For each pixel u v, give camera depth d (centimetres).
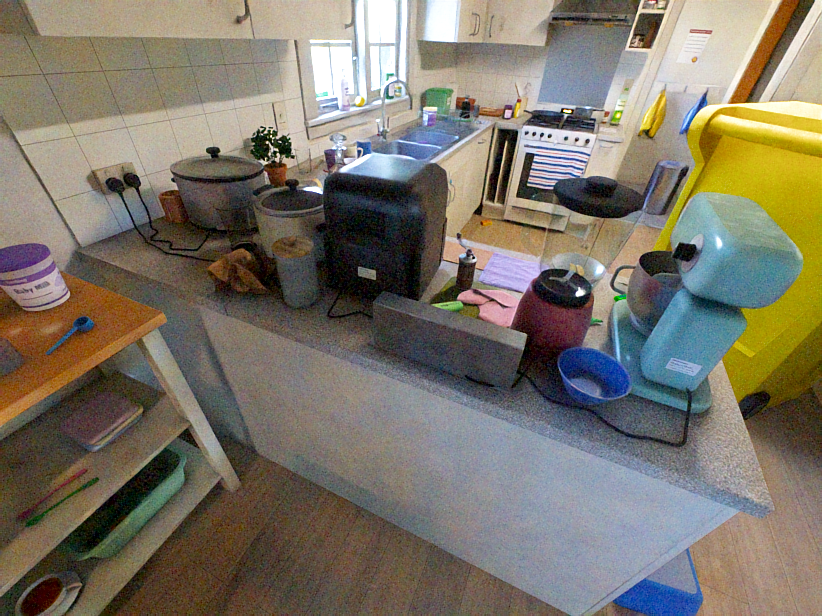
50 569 106.9
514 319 81.6
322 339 82.9
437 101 291.5
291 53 163.7
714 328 60.7
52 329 83.2
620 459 64.1
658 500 70.4
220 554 125.3
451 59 336.3
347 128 219.9
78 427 100.7
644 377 72.1
